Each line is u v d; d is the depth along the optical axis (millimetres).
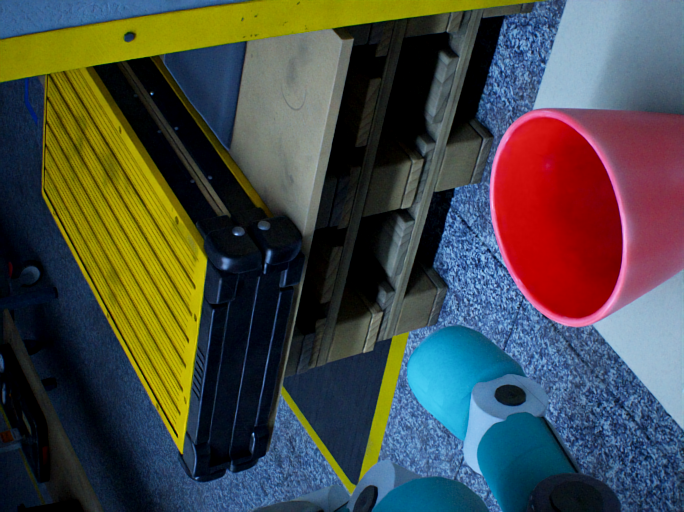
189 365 1831
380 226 2132
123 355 4078
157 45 1333
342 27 1528
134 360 2092
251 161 1806
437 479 156
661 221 572
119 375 4171
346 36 1513
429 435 2424
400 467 163
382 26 1710
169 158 1839
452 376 216
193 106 1935
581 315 605
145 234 1879
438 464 2417
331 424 2787
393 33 1741
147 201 1843
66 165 2183
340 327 2148
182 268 1777
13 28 1224
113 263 2055
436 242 2254
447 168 2020
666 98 646
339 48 1514
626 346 720
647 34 648
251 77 1747
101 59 1306
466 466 2327
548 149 640
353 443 2711
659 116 613
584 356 1943
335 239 2012
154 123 1896
